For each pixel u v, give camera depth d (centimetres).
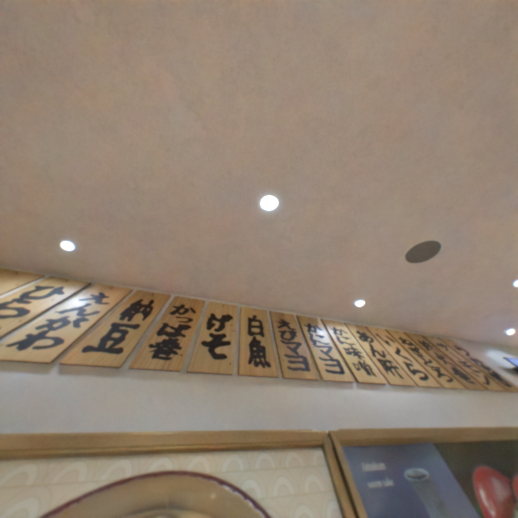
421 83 53.7
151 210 72.0
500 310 134.3
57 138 56.3
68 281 84.5
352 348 100.8
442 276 107.0
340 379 78.6
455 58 50.9
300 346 90.1
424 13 45.6
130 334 69.0
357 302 116.0
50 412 44.8
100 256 83.7
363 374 85.3
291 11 44.1
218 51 47.3
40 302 70.2
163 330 75.0
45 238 76.6
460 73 52.8
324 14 44.7
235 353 76.7
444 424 74.8
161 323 78.0
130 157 60.6
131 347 64.4
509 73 53.5
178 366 63.1
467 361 124.9
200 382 61.7
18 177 62.1
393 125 59.6
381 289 110.9
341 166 66.4
